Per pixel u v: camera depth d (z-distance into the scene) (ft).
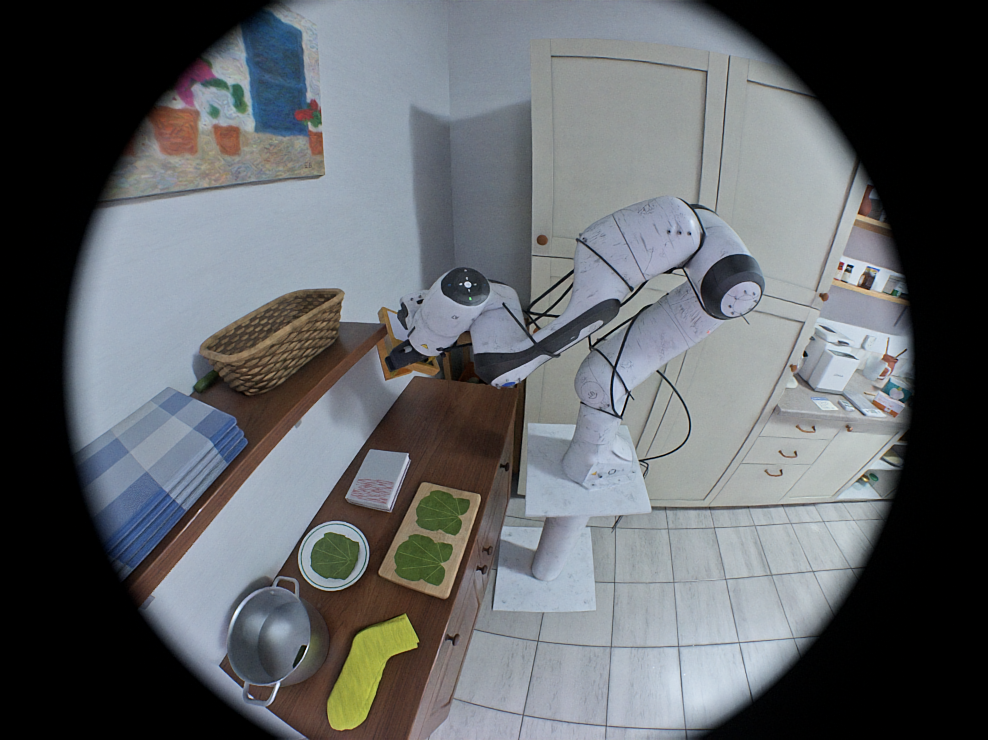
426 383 3.987
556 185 2.551
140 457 0.566
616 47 1.567
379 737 0.835
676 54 1.445
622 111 1.944
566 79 1.892
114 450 0.567
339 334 1.622
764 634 2.343
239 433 0.820
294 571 1.701
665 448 3.912
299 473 2.056
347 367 1.404
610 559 4.170
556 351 1.453
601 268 1.186
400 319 1.972
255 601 1.253
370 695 1.020
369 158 2.312
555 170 2.467
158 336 0.899
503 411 3.484
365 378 2.994
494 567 4.246
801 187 1.672
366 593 1.662
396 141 2.640
